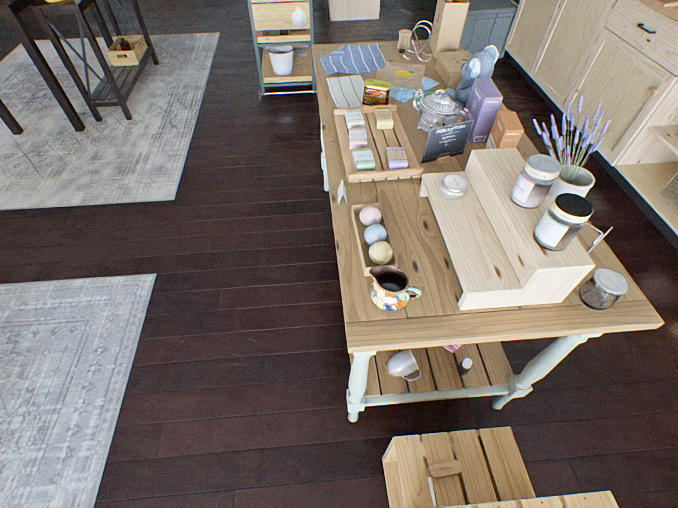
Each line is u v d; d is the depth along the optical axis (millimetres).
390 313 820
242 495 1311
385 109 1276
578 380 1558
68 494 1315
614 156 2275
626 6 2121
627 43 2133
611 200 2256
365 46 1717
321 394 1533
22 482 1341
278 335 1706
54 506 1293
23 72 3435
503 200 844
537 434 1427
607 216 2170
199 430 1450
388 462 1325
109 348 1669
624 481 1326
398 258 918
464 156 1180
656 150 2221
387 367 1313
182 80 3300
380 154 1157
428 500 989
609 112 2299
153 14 4376
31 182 2420
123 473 1359
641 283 1867
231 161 2546
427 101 1197
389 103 1394
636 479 1329
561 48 2683
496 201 859
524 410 1484
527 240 766
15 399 1529
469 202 942
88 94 2720
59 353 1657
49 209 2261
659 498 1292
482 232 876
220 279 1912
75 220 2198
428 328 795
